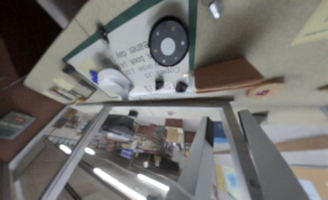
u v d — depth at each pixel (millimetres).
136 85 311
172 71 221
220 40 141
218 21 121
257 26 115
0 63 549
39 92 737
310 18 93
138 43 177
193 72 195
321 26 95
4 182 413
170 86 274
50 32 791
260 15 105
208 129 75
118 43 186
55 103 842
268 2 94
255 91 200
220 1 98
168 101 355
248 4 100
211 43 148
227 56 160
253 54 146
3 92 560
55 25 823
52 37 806
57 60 283
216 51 157
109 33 171
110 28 162
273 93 192
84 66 280
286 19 101
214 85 143
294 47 122
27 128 671
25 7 638
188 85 252
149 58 202
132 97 404
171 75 233
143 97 380
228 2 103
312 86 164
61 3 768
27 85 634
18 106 631
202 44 153
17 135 622
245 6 102
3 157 557
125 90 323
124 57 215
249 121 53
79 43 206
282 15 99
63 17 877
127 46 188
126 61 225
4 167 519
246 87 126
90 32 177
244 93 229
